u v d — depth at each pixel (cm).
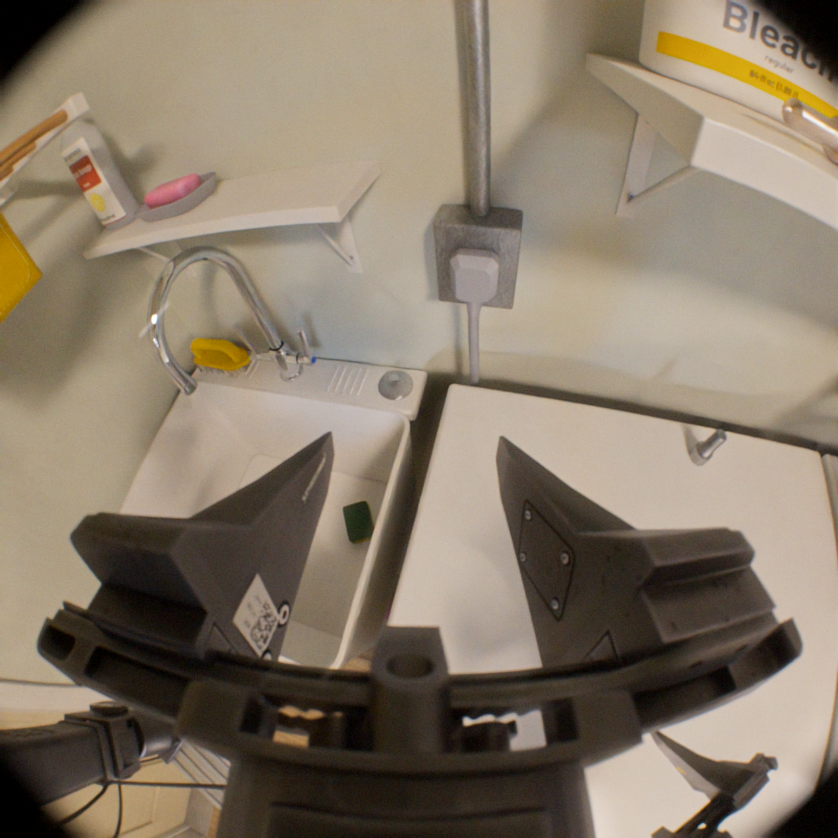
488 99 25.8
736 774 9.7
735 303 37.3
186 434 76.6
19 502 38.8
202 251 41.5
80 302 47.0
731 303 37.6
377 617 66.9
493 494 44.0
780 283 31.5
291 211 31.0
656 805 21.2
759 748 21.0
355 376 70.1
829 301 29.0
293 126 33.3
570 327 51.5
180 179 34.4
